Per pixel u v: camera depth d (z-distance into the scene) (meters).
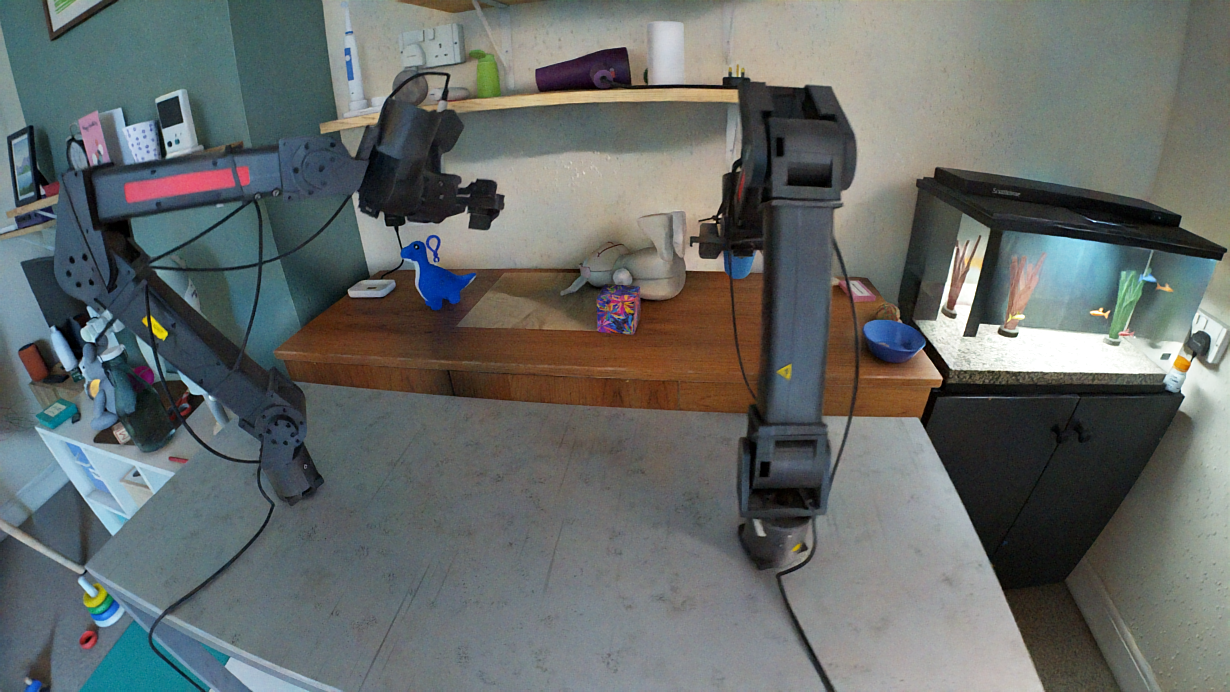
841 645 0.362
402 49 0.917
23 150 0.732
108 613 0.950
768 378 0.401
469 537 0.482
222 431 0.623
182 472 0.537
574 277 1.097
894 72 0.865
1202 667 0.578
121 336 1.102
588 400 0.810
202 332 0.403
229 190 0.365
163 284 0.381
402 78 0.832
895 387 0.733
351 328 0.914
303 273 0.980
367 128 0.432
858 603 0.396
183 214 0.872
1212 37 0.592
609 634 0.388
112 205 0.303
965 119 0.883
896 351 0.719
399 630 0.381
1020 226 0.642
